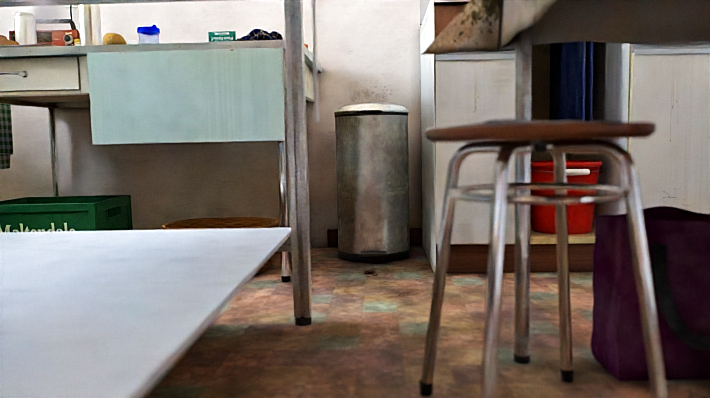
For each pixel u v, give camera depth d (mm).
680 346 1014
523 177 1104
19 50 1771
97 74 1740
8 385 508
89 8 1891
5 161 2261
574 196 750
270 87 1725
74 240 1298
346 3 2367
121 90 1742
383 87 2392
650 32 1114
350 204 2134
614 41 1123
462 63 1805
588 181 1898
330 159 2427
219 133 1743
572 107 1977
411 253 2280
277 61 1717
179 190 2463
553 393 1005
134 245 1215
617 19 1117
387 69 2385
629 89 1812
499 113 1815
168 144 2446
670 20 1111
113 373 530
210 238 1285
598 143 808
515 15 969
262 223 2139
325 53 2388
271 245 1180
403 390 1030
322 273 1965
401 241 2160
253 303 1613
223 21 2391
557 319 1413
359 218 2120
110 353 582
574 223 1914
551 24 1123
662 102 1794
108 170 2466
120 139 1756
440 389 1031
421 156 2413
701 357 1025
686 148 1804
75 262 1048
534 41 1130
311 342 1288
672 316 993
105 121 1752
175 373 1129
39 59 1802
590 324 1370
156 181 2463
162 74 1733
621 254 1023
